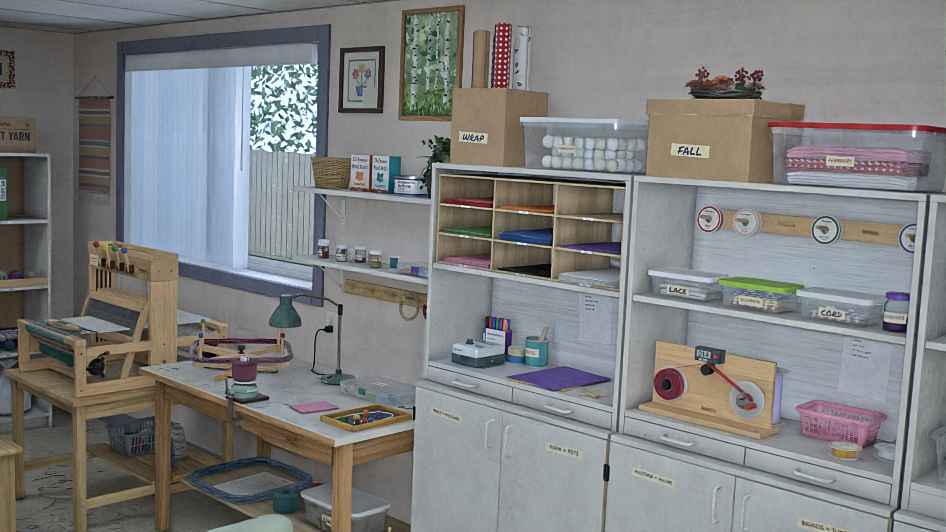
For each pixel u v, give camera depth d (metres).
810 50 2.936
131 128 5.743
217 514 4.703
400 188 3.928
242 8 4.614
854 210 2.856
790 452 2.683
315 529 3.981
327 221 4.529
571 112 3.553
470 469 3.453
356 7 4.318
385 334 4.298
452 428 3.503
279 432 3.760
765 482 2.693
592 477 3.092
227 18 4.995
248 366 3.859
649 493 2.950
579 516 3.135
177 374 4.267
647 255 3.046
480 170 3.405
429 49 4.011
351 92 4.353
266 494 4.276
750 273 3.092
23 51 5.951
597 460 3.076
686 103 2.872
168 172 5.503
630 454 2.990
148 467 4.733
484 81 3.522
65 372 4.644
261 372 4.372
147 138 5.664
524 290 3.727
